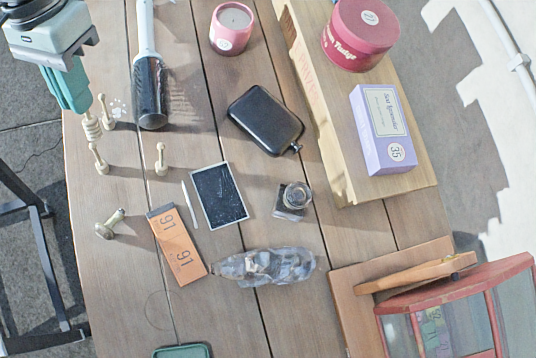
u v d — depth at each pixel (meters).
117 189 0.664
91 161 0.668
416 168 0.697
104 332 0.582
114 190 0.662
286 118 0.757
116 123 0.702
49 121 1.407
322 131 0.737
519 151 0.665
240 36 0.741
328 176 0.744
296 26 0.750
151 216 0.647
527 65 0.606
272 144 0.732
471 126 0.782
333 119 0.689
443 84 0.840
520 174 0.671
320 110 0.730
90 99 0.418
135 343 0.588
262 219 0.707
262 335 0.640
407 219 0.773
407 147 0.658
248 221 0.700
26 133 1.367
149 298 0.619
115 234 0.639
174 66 0.766
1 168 0.828
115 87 0.724
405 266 0.719
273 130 0.742
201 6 0.830
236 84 0.784
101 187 0.658
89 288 0.599
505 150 0.700
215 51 0.793
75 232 0.623
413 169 0.694
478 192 0.791
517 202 0.686
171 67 0.764
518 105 0.648
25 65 1.451
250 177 0.727
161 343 0.599
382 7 0.688
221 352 0.616
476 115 0.762
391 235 0.753
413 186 0.683
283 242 0.702
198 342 0.613
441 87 0.849
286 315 0.660
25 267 1.214
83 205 0.641
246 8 0.755
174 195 0.685
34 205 1.105
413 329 0.456
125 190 0.667
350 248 0.726
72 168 0.656
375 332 0.665
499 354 0.394
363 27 0.658
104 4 0.779
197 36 0.805
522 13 0.582
